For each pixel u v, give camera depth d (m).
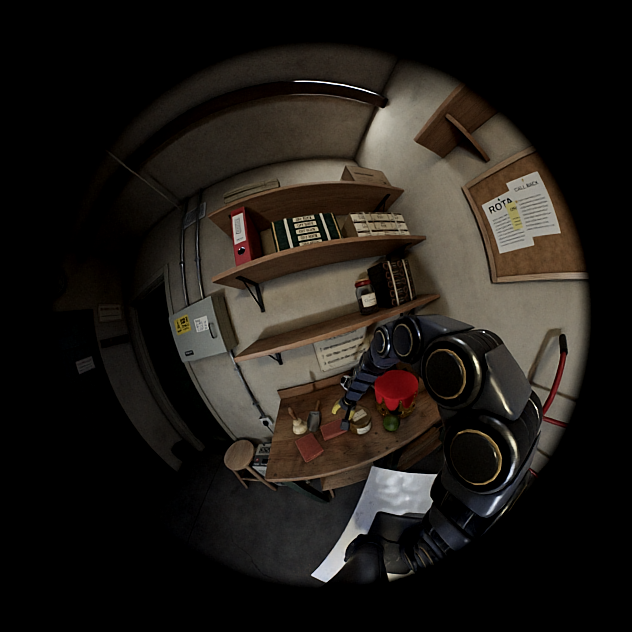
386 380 0.465
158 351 0.649
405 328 0.101
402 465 0.402
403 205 0.530
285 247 0.427
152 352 0.633
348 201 0.541
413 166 0.308
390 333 0.138
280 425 0.485
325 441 0.365
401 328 0.106
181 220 0.517
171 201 0.364
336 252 0.517
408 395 0.339
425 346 0.078
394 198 0.513
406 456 0.418
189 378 0.718
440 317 0.087
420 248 0.567
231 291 0.640
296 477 0.223
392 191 0.453
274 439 0.400
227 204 0.350
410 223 0.554
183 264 0.561
